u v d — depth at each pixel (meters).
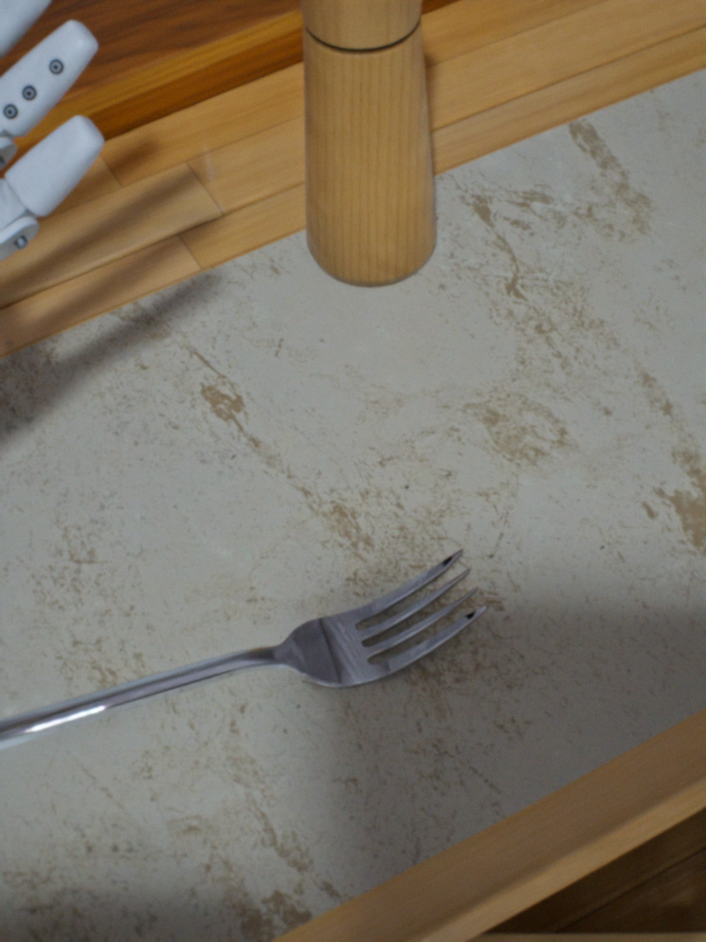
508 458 0.565
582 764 0.496
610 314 0.602
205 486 0.562
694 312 0.601
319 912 0.470
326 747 0.502
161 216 0.643
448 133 0.665
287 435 0.574
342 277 0.610
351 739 0.504
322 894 0.474
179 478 0.565
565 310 0.604
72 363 0.597
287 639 0.516
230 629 0.529
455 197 0.640
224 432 0.576
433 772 0.496
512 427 0.573
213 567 0.543
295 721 0.508
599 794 0.489
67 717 0.500
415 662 0.513
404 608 0.531
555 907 1.415
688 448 0.565
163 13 0.672
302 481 0.562
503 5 0.714
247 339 0.601
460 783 0.494
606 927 1.402
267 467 0.566
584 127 0.662
